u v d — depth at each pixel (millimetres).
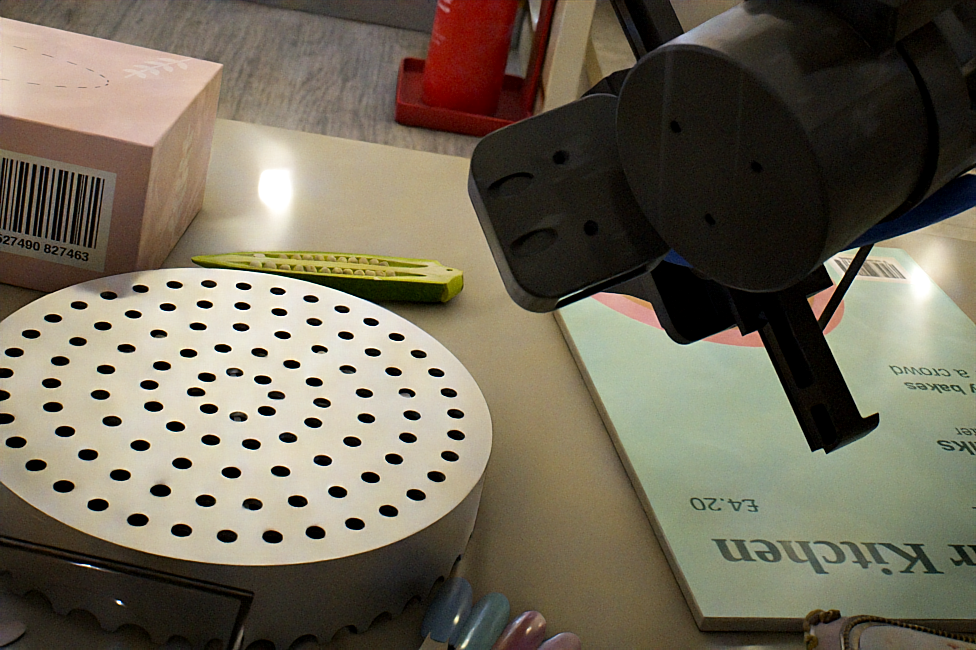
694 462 556
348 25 3449
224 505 440
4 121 571
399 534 443
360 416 500
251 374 509
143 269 596
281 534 433
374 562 437
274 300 559
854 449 587
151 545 417
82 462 446
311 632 433
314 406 498
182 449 462
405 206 730
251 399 495
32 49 638
